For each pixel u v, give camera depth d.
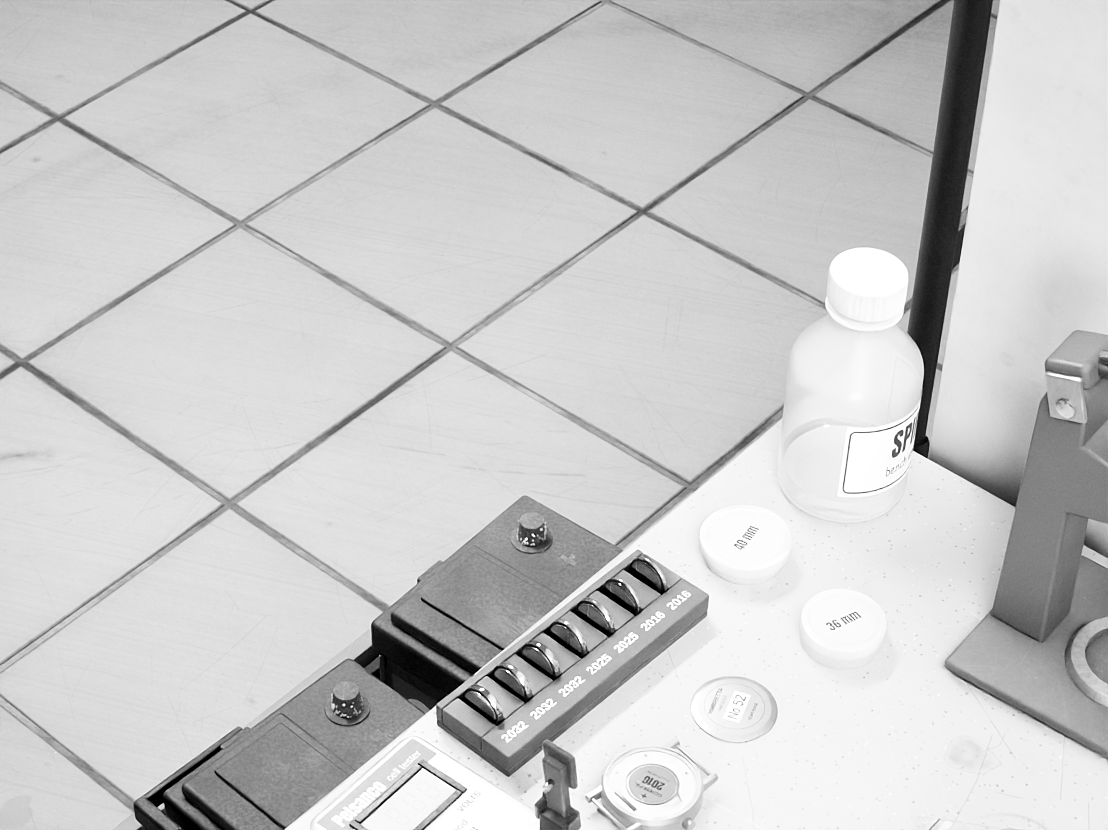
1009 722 0.953
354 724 1.586
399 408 2.298
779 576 1.014
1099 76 0.910
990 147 0.967
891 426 1.001
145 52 2.760
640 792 0.913
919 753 0.941
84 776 1.947
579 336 2.384
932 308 1.647
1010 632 0.979
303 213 2.528
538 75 2.734
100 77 2.720
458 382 2.328
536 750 0.935
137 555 2.141
